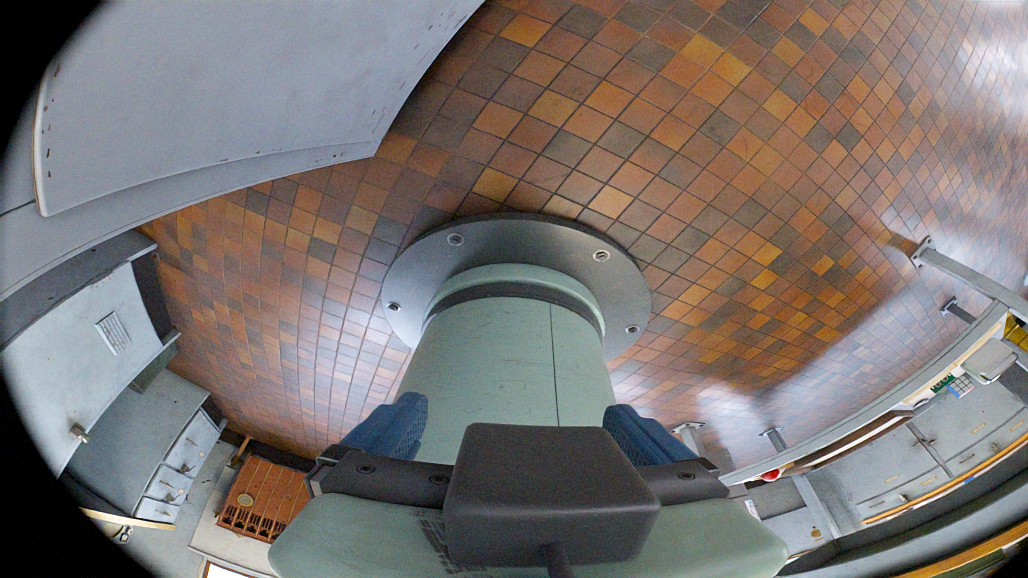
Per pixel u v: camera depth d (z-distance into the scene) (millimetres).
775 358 809
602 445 57
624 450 119
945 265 540
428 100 383
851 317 744
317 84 160
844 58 348
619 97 404
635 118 424
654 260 574
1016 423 640
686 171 478
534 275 475
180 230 434
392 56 213
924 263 654
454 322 384
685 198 506
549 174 469
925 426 1214
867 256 614
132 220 80
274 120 147
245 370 722
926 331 897
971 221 578
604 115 419
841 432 567
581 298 489
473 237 472
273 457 1125
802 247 582
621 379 786
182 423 616
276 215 456
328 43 132
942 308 814
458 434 217
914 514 418
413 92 373
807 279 636
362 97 229
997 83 302
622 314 585
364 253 521
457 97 386
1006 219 586
